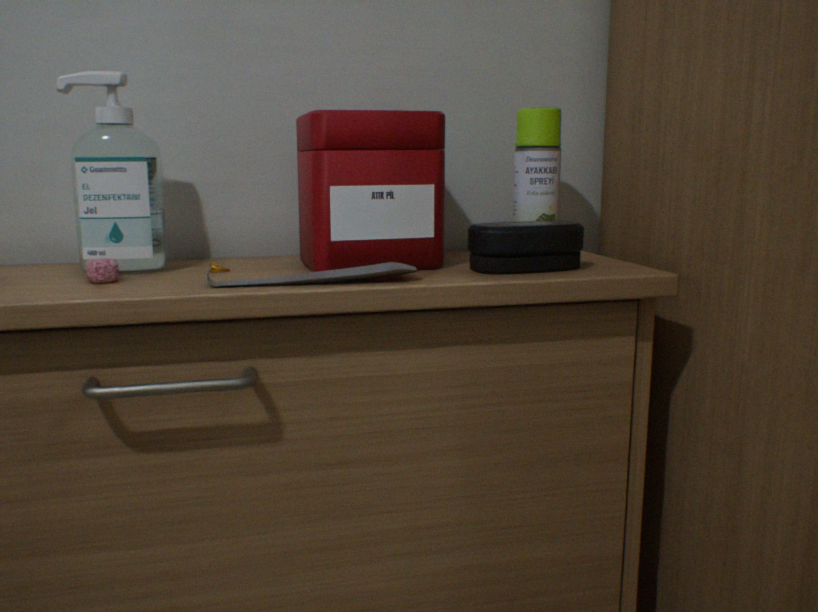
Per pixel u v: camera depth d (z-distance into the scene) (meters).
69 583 0.608
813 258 0.554
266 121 0.775
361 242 0.659
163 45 0.740
